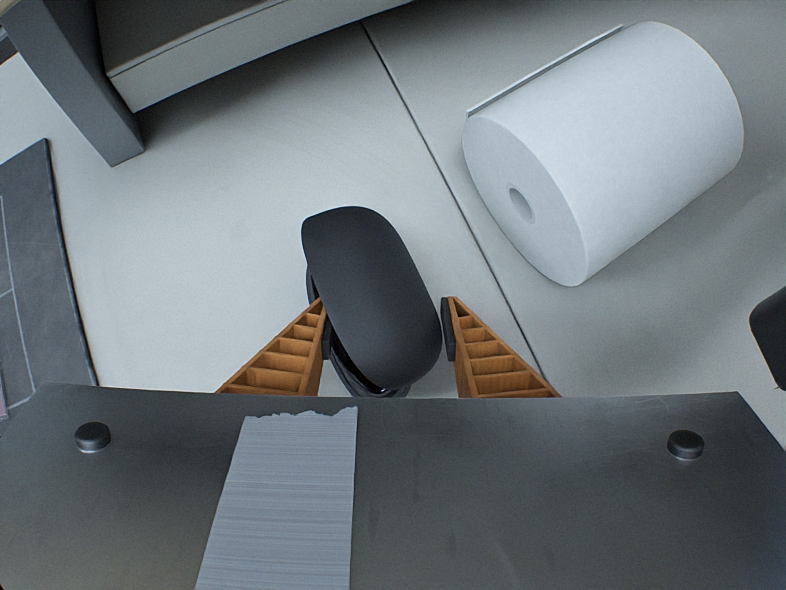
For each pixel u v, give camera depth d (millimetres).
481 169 233
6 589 56
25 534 69
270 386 152
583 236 192
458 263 250
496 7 287
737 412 103
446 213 256
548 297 245
